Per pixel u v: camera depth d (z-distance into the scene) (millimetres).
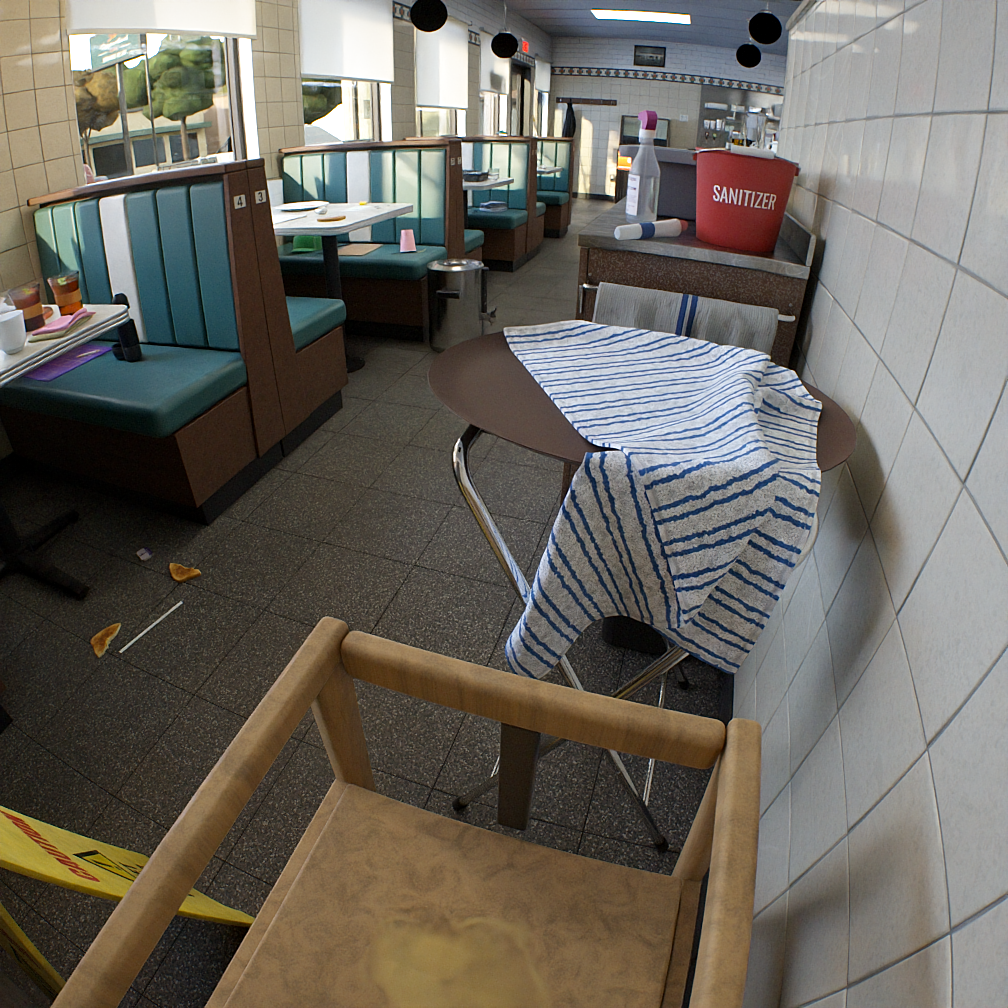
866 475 647
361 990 406
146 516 1800
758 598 560
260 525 1776
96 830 925
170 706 1202
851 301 785
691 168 1280
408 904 478
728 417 640
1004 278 354
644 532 578
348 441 2214
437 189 2954
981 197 385
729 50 7177
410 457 2119
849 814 469
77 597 1469
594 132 8568
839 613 653
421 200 3013
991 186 365
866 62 692
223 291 1662
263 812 1014
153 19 1944
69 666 1263
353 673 461
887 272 635
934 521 450
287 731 395
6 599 1435
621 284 1143
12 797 942
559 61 8065
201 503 1690
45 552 1623
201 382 1597
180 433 1550
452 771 1116
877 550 574
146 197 1576
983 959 205
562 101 8403
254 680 1285
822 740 601
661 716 395
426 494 1926
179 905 284
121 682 1242
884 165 643
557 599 633
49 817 925
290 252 3108
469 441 656
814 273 1043
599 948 442
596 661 1359
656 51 7534
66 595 1472
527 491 1947
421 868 510
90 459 1755
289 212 2548
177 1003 682
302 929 449
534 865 514
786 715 761
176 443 1549
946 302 465
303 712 414
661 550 584
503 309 3626
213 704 1219
